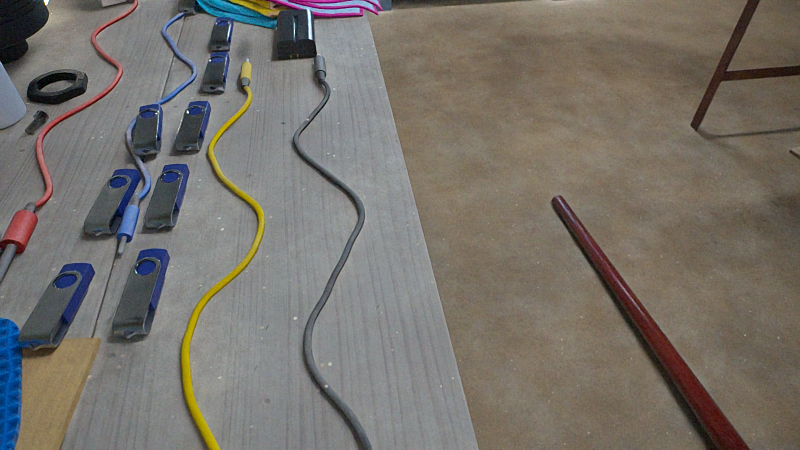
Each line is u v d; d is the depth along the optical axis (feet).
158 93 1.615
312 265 1.138
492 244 5.008
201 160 1.388
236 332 1.020
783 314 4.456
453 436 0.880
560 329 4.349
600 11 8.600
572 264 4.838
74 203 1.272
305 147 1.427
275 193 1.298
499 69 7.288
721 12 8.594
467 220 5.232
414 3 8.793
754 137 6.208
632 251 4.950
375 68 1.722
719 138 6.192
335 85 1.648
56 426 0.874
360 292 1.088
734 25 8.265
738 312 4.470
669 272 4.774
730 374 4.066
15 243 1.137
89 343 0.985
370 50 1.807
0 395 0.901
